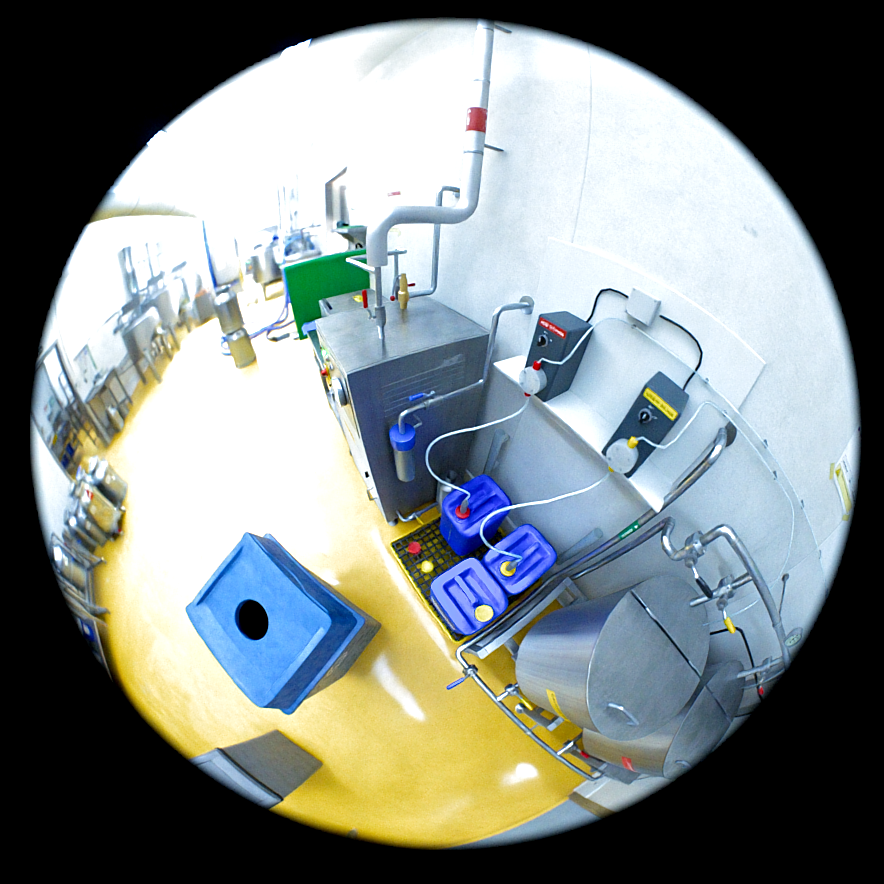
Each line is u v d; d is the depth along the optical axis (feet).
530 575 3.094
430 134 2.089
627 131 0.585
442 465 4.523
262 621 2.702
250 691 0.998
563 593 4.027
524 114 1.086
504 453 4.249
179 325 14.881
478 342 3.006
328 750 1.654
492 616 2.841
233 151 2.961
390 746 2.012
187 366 9.341
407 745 2.072
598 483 2.749
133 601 1.950
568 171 1.340
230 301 6.917
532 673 1.833
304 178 9.124
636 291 1.452
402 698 2.825
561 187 1.518
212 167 3.197
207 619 1.386
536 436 3.439
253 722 1.561
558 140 1.137
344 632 1.927
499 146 1.621
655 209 0.984
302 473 5.872
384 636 3.656
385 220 1.789
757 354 0.797
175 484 4.912
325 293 5.300
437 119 1.790
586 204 1.454
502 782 1.297
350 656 2.631
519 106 1.020
